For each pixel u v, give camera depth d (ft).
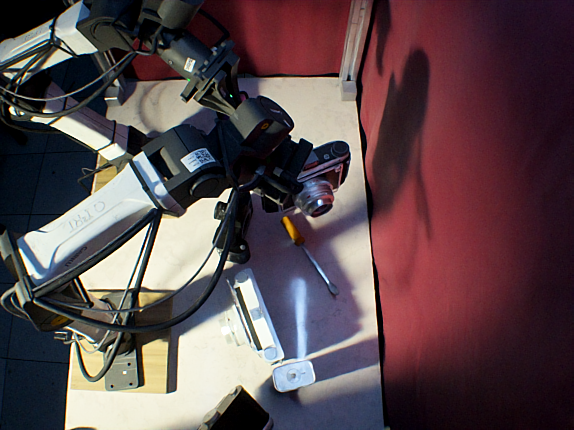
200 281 3.071
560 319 0.983
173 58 1.983
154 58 3.494
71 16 1.835
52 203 5.767
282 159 2.021
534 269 1.135
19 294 1.422
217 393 2.786
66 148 6.102
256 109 1.600
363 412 2.755
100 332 2.257
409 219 2.278
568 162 0.975
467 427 1.487
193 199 1.647
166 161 1.550
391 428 2.676
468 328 1.555
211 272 3.098
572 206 0.966
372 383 2.827
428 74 1.967
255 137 1.652
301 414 2.746
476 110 1.425
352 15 2.956
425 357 2.010
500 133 1.278
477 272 1.514
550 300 1.041
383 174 2.962
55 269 1.474
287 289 3.062
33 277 1.444
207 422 2.438
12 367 4.911
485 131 1.375
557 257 1.026
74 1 2.696
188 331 2.936
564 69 0.935
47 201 5.777
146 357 2.809
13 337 5.055
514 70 1.159
